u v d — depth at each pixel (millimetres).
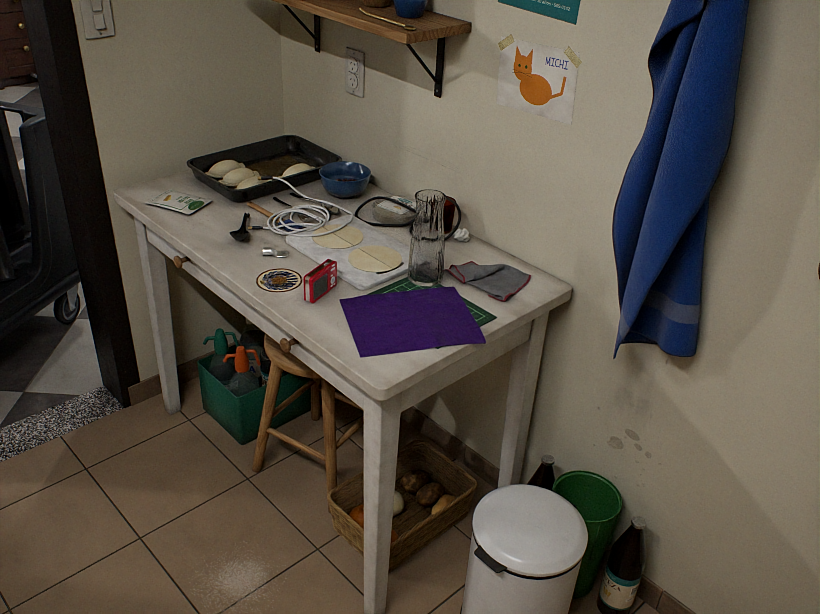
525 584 1604
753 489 1606
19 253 2727
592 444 1909
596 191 1639
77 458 2283
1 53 4885
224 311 2591
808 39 1235
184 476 2242
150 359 2466
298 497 2195
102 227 2150
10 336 2770
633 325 1652
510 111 1737
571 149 1649
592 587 1986
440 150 1947
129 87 2034
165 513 2124
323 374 1636
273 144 2317
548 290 1740
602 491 1912
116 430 2389
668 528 1819
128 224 2205
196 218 1954
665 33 1290
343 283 1723
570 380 1889
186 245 1835
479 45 1737
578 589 1933
